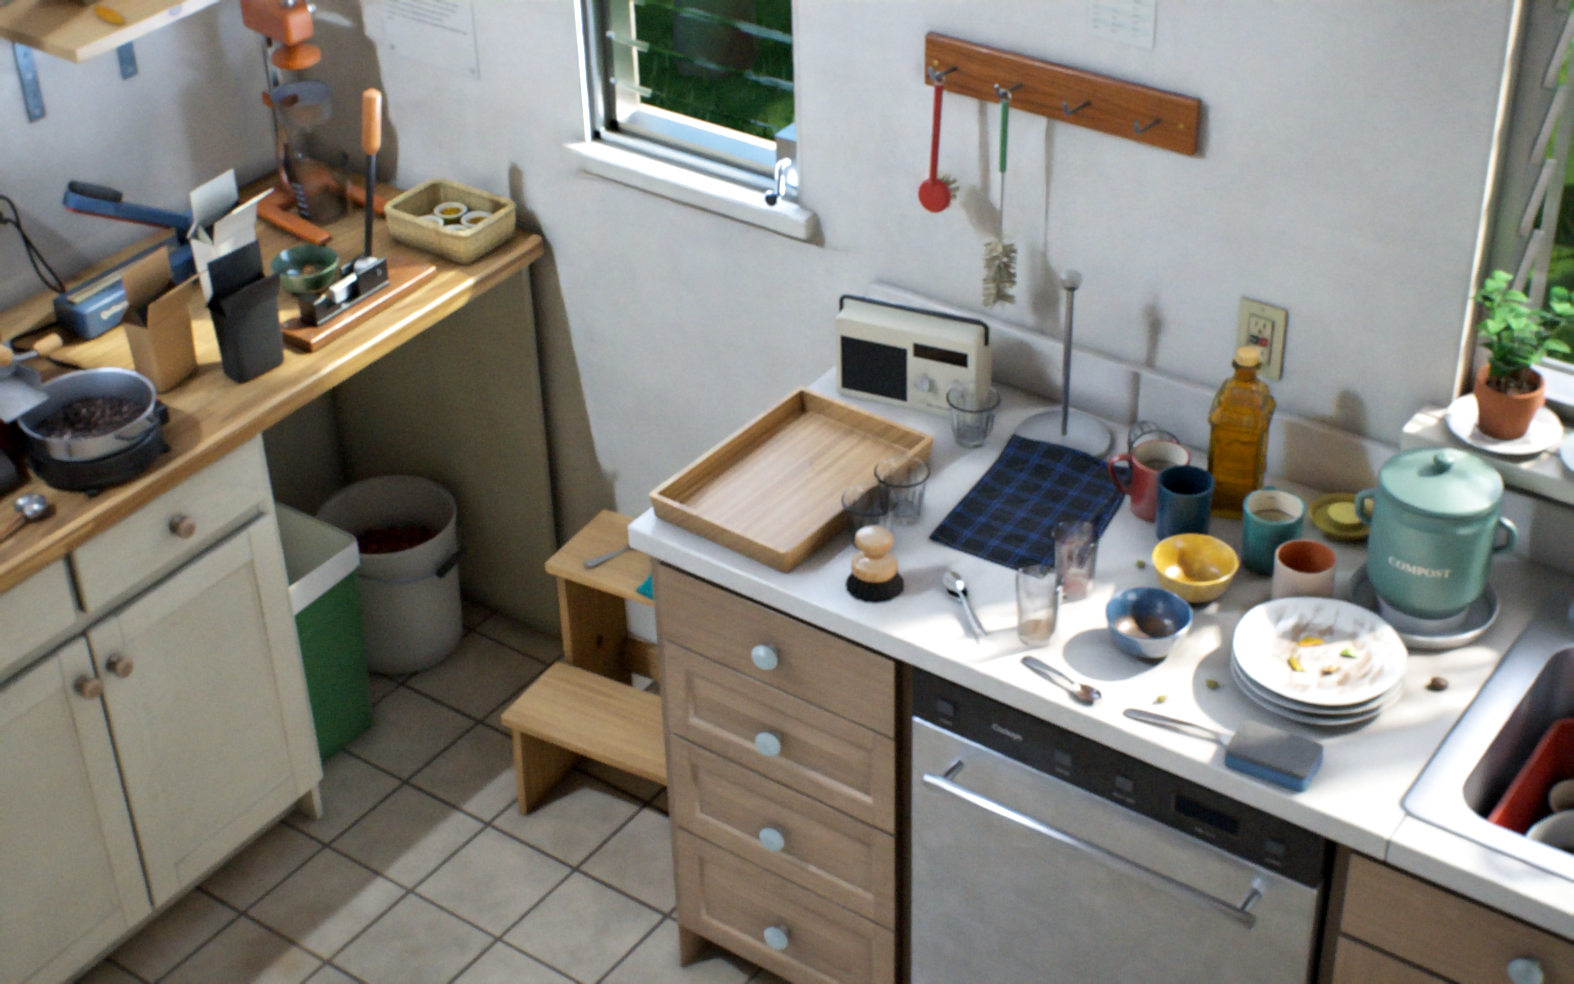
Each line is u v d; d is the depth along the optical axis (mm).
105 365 3771
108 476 3452
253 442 3686
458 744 4344
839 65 3531
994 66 3336
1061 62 3286
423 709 4432
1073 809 3064
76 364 3777
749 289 3874
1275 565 3084
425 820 4173
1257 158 3168
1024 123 3375
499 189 4132
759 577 3212
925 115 3477
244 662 3842
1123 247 3373
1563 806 3094
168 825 3810
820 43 3532
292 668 3934
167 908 4008
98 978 3877
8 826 3518
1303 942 2927
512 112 4016
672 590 3365
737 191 3771
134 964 3901
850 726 3270
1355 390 3251
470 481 4527
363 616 4442
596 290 4104
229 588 3757
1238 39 3099
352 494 4543
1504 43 2877
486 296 4230
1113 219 3360
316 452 4687
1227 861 2939
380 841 4132
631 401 4189
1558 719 3092
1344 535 3226
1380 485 2995
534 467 4385
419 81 4123
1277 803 2825
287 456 4620
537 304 4218
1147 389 3446
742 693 3383
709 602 3327
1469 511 2933
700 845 3624
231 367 3700
